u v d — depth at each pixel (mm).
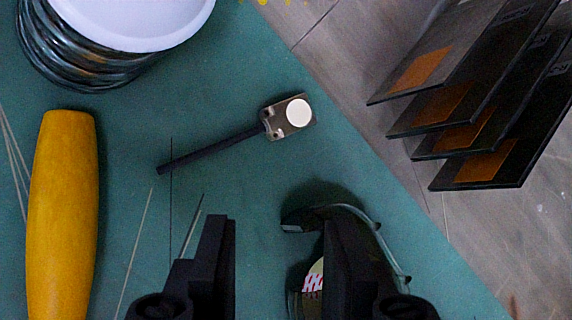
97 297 293
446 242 408
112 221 300
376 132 387
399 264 387
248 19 347
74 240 262
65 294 257
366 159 381
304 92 362
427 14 418
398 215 390
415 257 394
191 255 318
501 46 355
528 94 340
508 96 354
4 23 283
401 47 403
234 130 337
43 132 271
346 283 117
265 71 350
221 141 325
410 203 396
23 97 284
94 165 277
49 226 259
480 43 382
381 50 395
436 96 364
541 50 371
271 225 343
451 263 409
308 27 368
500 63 338
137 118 310
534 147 339
